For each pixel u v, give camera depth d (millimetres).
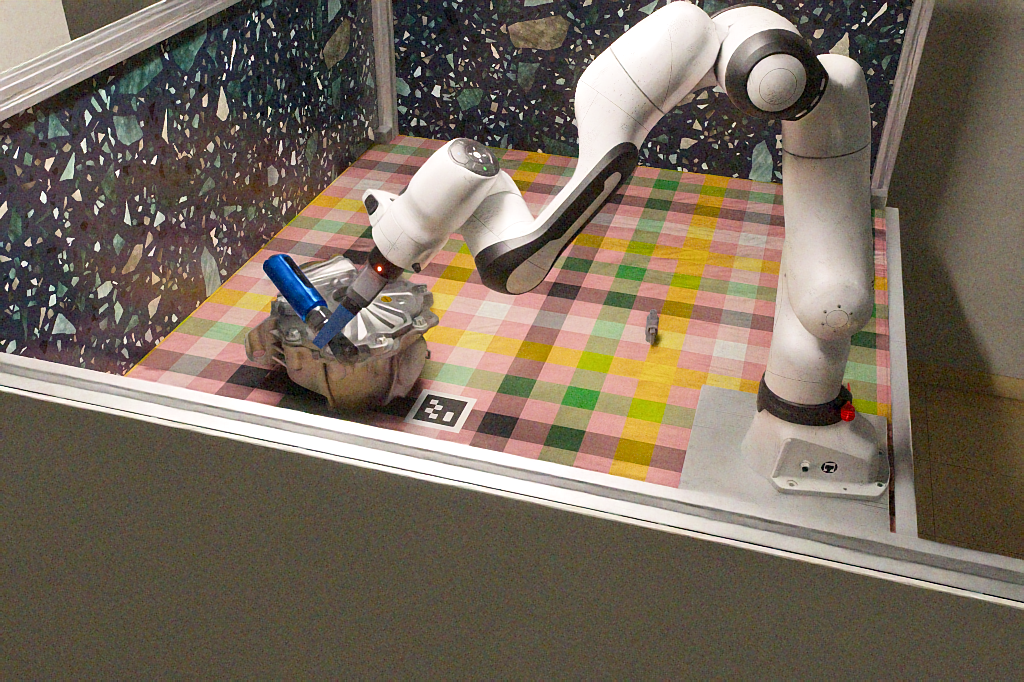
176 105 1799
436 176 1249
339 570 787
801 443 1501
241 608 850
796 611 672
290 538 784
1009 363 2935
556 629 751
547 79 2534
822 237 1316
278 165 2197
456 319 1955
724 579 676
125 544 849
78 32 3286
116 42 1555
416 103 2674
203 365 1814
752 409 1697
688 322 1958
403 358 1615
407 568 763
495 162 1272
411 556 755
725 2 2316
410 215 1282
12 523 880
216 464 763
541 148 2638
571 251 2194
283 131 2194
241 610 852
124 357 1776
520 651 776
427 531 735
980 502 2604
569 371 1813
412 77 2638
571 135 2595
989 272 2811
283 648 863
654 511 684
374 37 2567
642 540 679
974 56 2535
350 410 1661
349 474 727
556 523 694
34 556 897
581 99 1256
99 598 903
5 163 1431
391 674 838
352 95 2504
